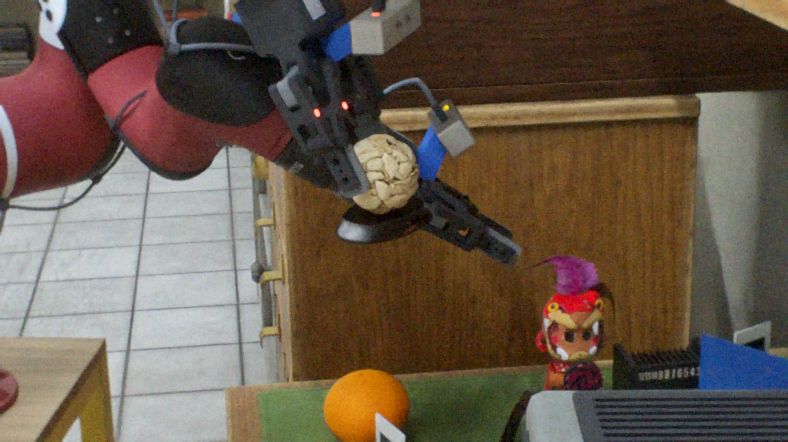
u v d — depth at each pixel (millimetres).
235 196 5046
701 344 1352
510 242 1320
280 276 1655
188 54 1240
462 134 1269
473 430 1381
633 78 1541
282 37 1100
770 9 1005
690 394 701
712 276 2098
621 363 1420
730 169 1998
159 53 1398
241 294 4133
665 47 1535
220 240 4594
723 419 667
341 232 1148
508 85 1528
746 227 1949
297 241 1536
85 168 1707
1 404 1735
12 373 1847
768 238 1872
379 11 1088
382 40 1068
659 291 1604
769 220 1865
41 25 1674
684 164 1564
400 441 1259
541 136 1535
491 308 1585
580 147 1544
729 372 1338
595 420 667
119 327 3913
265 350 3499
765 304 1896
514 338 1599
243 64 1243
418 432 1379
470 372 1512
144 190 5138
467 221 1279
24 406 1753
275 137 1261
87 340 1946
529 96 1533
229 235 4640
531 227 1564
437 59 1509
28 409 1744
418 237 1551
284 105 1086
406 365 1593
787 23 977
